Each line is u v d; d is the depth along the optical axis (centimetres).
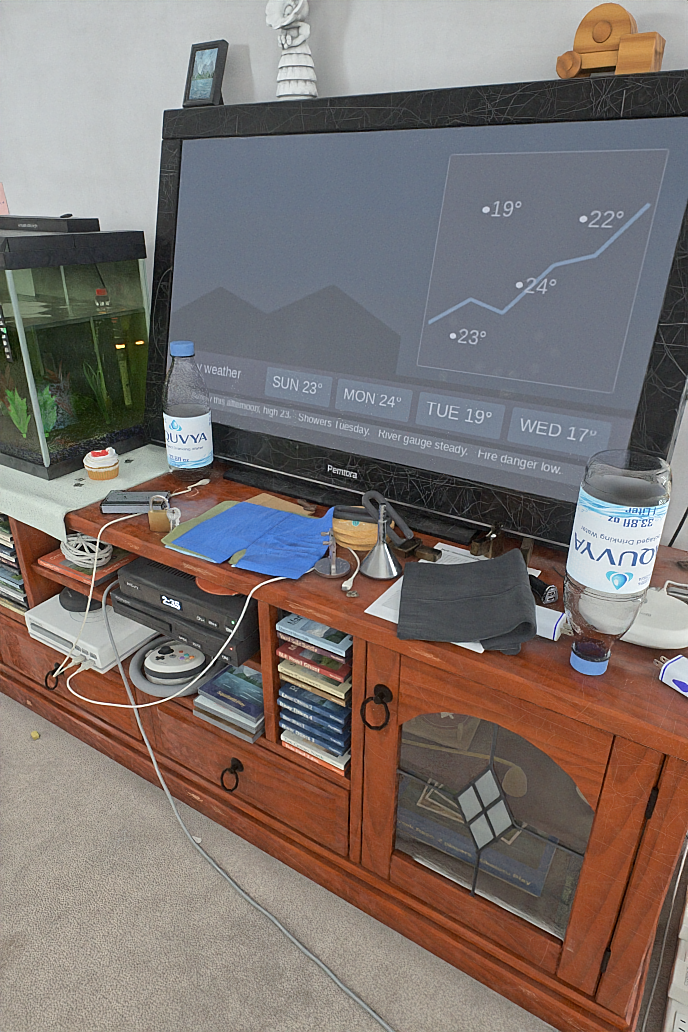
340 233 113.2
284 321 121.5
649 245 89.6
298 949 108.4
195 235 129.4
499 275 100.4
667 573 99.6
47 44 149.7
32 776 140.2
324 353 118.1
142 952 107.8
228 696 116.2
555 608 90.8
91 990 102.5
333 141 111.5
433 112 101.6
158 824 129.7
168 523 109.9
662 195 88.0
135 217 154.5
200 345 132.6
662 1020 99.4
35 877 119.4
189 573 106.0
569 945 93.0
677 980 98.2
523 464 102.5
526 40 100.3
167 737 129.9
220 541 105.4
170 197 130.6
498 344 101.9
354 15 112.2
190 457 126.3
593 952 91.0
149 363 139.8
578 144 92.3
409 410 111.1
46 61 151.7
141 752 138.5
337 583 96.3
